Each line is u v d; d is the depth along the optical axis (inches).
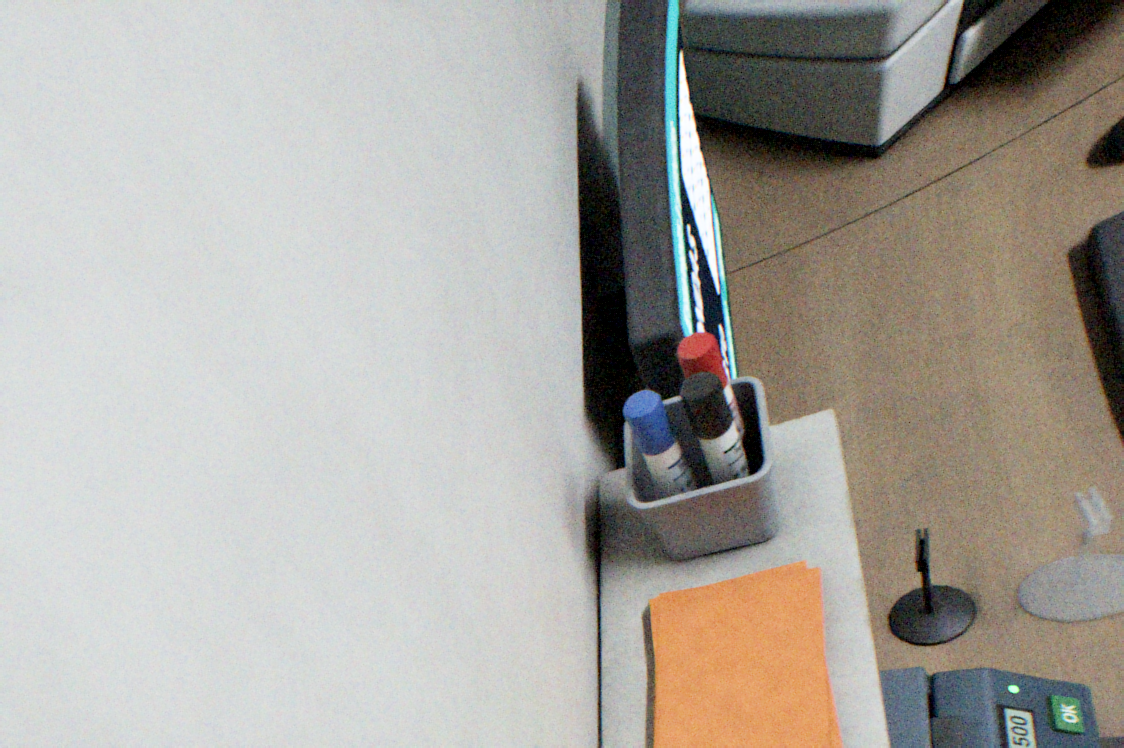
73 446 10.82
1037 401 35.47
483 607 20.51
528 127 30.15
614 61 45.33
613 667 26.51
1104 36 41.32
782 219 45.86
